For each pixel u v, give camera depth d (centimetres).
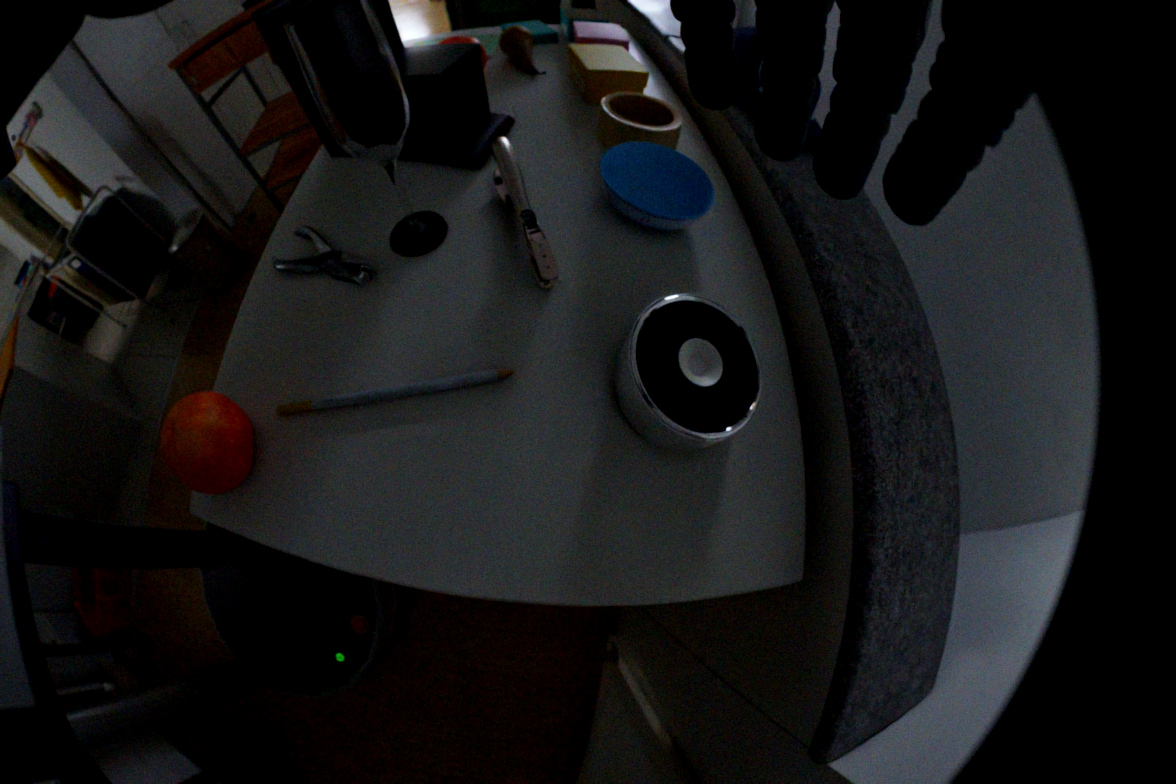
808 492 19.9
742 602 25.4
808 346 21.7
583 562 19.8
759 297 24.1
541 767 58.3
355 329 28.7
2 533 10.0
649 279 26.3
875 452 12.8
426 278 29.4
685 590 17.8
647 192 29.3
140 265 118.8
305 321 30.0
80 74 41.2
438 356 26.6
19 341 63.2
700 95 5.9
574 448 22.6
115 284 111.1
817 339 20.4
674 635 38.6
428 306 28.4
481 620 79.9
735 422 17.4
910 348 13.9
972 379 27.9
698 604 34.7
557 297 26.9
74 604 69.6
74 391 85.0
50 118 43.3
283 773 58.5
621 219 28.9
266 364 29.1
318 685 56.1
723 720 19.2
